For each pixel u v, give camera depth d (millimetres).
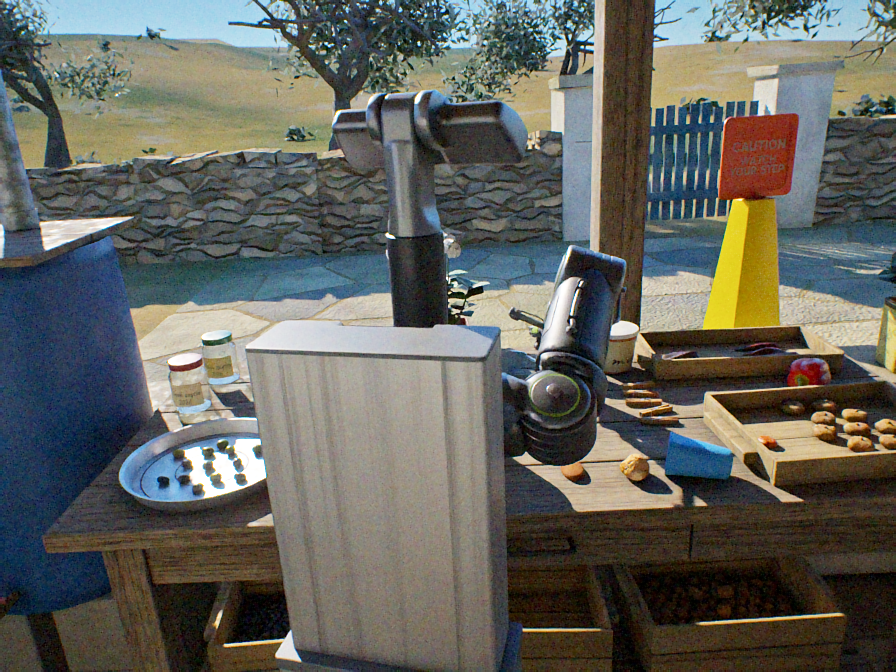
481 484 619
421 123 687
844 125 6461
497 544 671
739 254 2213
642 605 1455
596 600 1535
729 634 1400
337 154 6725
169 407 1530
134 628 1200
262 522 1078
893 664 1276
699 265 5580
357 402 624
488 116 693
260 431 664
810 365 1368
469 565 653
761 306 2248
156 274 6487
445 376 592
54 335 1324
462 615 676
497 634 692
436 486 632
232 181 6684
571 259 937
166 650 1220
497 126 697
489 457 613
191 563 1164
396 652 716
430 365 591
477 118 697
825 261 5459
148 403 1597
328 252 6987
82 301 1364
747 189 2191
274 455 670
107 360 1428
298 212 6774
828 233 6431
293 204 6747
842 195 6694
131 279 6345
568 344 825
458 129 714
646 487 1109
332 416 636
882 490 1062
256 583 1695
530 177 6682
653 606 1575
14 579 1422
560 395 770
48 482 1375
